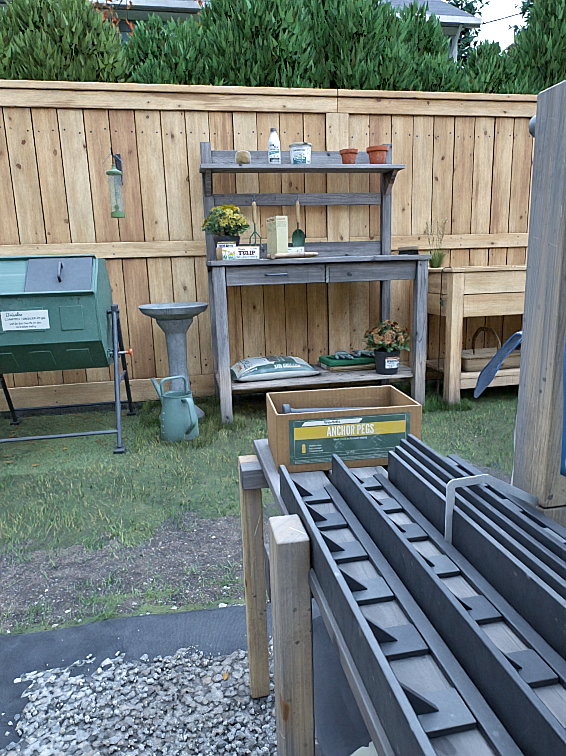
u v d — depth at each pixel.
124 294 3.218
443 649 0.449
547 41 4.406
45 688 1.119
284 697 0.613
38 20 3.681
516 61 4.550
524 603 0.491
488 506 0.580
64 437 2.529
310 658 0.608
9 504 1.993
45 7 3.737
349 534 0.660
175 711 1.048
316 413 0.843
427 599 0.495
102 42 3.803
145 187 3.119
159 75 3.784
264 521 1.803
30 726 1.027
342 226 3.365
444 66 4.186
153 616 1.324
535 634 0.464
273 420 0.876
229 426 2.844
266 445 0.995
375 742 0.385
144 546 1.664
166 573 1.507
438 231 3.509
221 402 2.813
